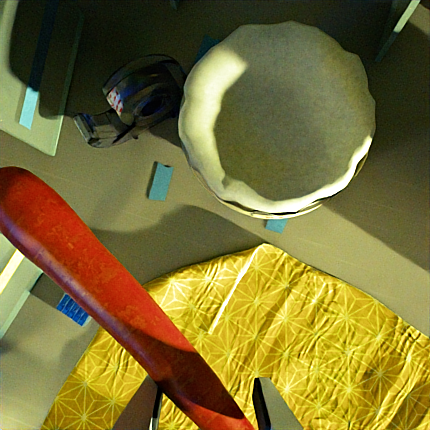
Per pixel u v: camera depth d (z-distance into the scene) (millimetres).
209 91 250
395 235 329
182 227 344
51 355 342
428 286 322
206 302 332
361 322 323
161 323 155
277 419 145
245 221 340
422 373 312
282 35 246
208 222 343
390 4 350
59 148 361
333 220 334
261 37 248
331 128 246
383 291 325
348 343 322
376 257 328
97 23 371
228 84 254
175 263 341
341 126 243
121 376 334
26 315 347
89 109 363
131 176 353
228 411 154
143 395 152
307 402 320
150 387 158
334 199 336
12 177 155
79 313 335
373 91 343
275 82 256
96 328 341
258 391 163
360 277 328
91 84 365
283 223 337
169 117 356
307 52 247
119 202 351
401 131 337
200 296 333
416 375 312
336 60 242
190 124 244
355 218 333
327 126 248
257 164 249
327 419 317
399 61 344
